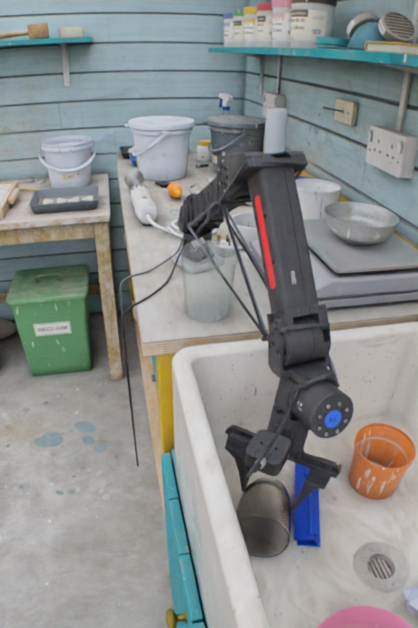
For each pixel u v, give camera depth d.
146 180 1.552
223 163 0.637
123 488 1.497
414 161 0.907
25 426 1.720
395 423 0.837
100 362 2.083
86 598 1.164
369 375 0.777
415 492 0.720
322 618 0.547
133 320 2.376
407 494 0.717
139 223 1.188
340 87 1.168
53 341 1.898
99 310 2.438
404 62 0.642
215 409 0.739
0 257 2.162
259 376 0.722
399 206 0.988
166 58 1.853
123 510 1.423
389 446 0.747
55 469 1.551
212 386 0.712
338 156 1.236
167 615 0.650
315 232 0.930
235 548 0.412
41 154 1.955
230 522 0.437
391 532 0.658
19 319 1.804
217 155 1.591
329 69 1.211
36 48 1.719
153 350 0.743
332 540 0.649
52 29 1.694
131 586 1.203
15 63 1.730
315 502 0.679
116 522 1.383
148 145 1.471
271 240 0.572
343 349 0.732
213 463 0.501
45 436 1.681
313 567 0.611
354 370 0.763
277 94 1.579
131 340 2.239
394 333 0.742
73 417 1.776
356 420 0.831
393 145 0.921
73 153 1.754
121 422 1.764
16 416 1.763
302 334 0.566
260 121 1.548
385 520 0.676
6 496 1.438
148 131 1.435
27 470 1.539
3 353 2.116
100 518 1.392
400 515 0.683
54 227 1.582
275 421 0.614
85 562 1.259
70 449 1.634
